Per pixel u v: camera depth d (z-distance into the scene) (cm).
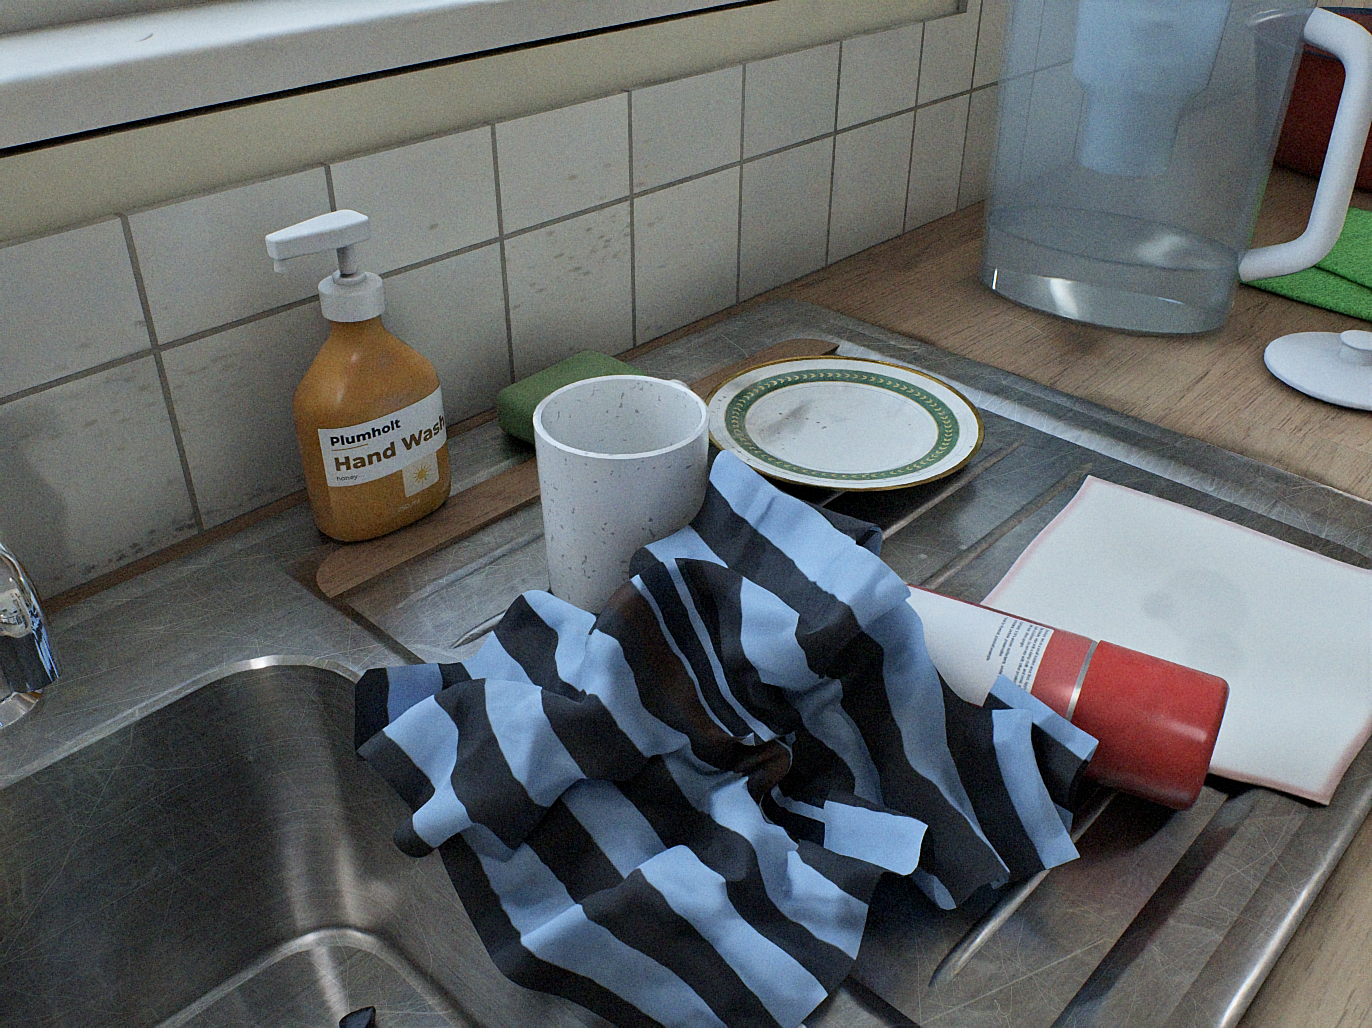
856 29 90.1
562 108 71.4
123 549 61.2
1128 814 48.3
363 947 62.3
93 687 53.4
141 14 61.5
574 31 70.8
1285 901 43.6
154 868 55.2
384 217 65.2
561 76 71.4
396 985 60.4
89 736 50.9
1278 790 48.4
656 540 55.6
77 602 58.6
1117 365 82.5
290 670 55.6
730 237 87.2
